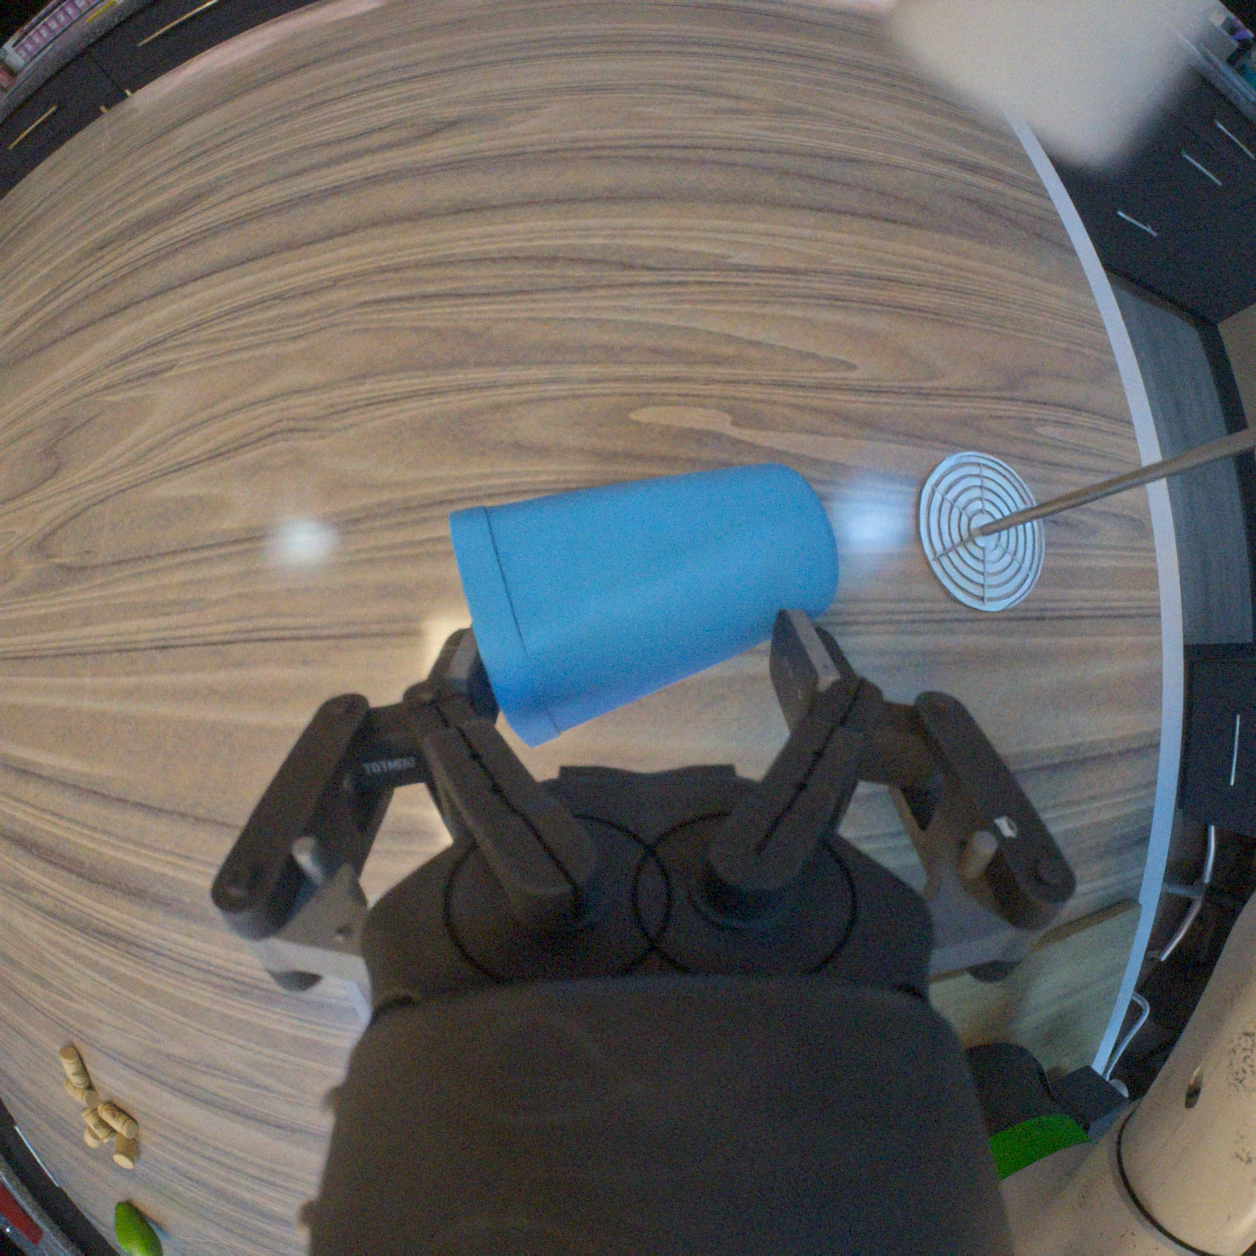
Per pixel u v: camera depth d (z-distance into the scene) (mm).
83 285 247
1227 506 1105
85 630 243
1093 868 249
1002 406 253
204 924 241
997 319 255
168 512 245
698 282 252
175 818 242
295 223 250
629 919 72
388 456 248
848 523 250
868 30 262
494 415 249
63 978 235
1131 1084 1061
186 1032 238
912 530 251
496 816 81
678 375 251
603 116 254
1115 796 250
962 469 250
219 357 248
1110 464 254
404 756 115
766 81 257
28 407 244
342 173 251
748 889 67
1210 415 1112
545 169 253
